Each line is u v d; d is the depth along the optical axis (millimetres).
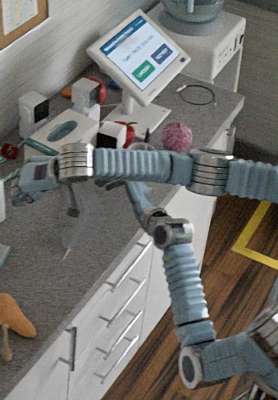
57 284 1584
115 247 1664
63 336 1655
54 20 2033
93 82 1983
